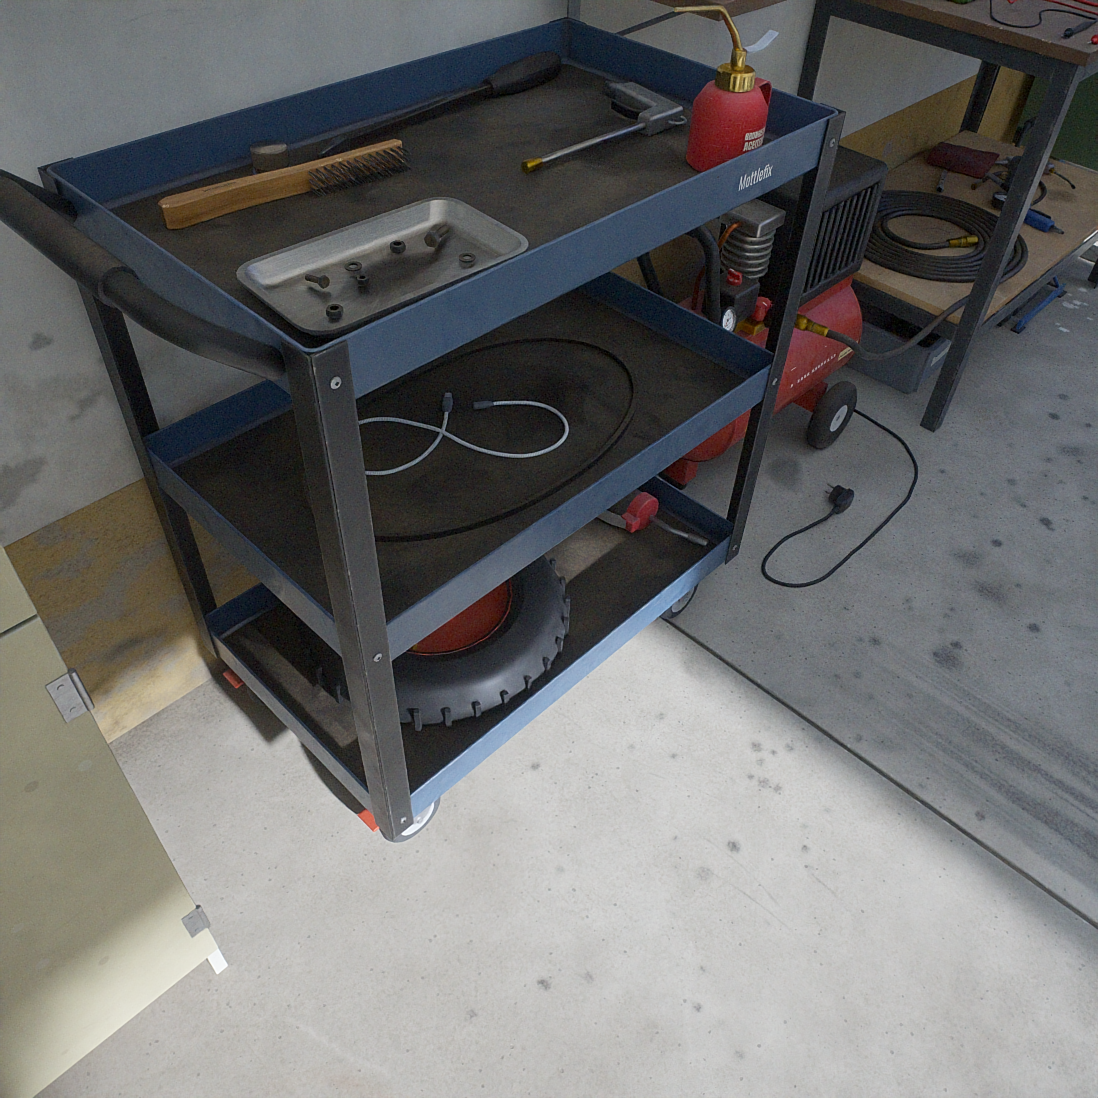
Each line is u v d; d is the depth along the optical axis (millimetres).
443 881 1286
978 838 1363
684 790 1400
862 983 1210
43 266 984
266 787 1376
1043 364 2249
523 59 1199
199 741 1426
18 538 1129
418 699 1239
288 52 1058
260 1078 1104
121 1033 1132
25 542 1137
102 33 908
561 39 1268
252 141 1020
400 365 753
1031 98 2717
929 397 2133
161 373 1156
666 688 1531
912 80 2212
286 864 1294
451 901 1267
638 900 1278
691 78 1168
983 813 1391
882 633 1631
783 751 1455
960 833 1366
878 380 2167
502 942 1231
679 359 1373
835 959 1230
